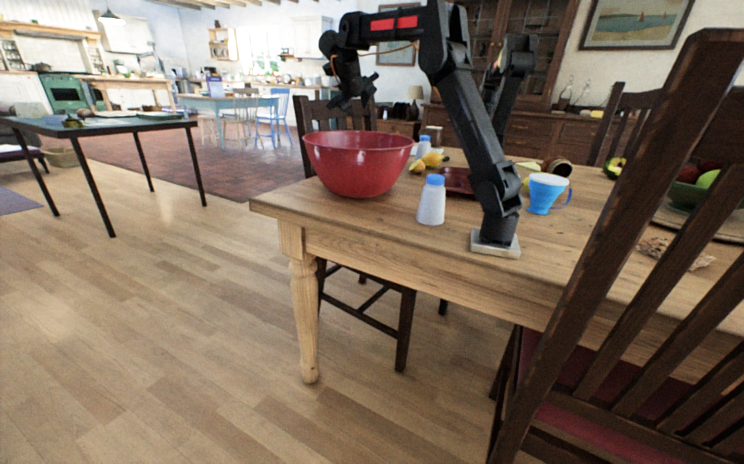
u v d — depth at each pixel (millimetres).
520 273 522
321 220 693
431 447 956
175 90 7460
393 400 1092
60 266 1735
